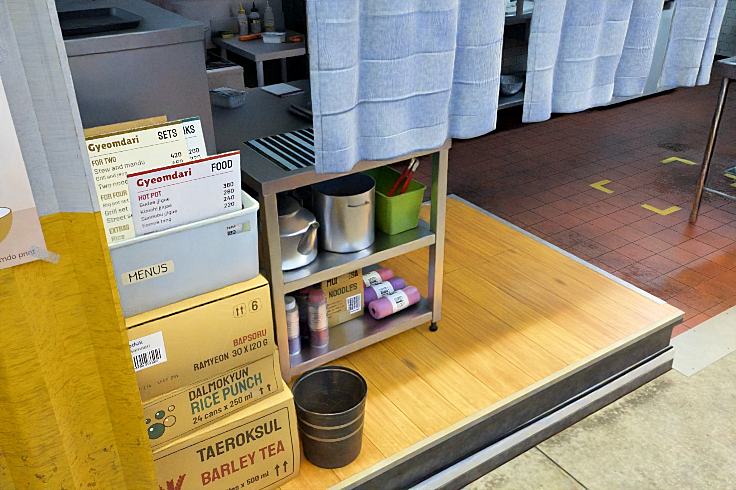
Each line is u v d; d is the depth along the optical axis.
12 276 1.170
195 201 1.459
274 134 2.209
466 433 2.114
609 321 2.567
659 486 2.213
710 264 3.457
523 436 2.313
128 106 1.782
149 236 1.432
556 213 3.995
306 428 1.883
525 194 4.239
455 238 3.168
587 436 2.409
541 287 2.783
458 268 2.925
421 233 2.323
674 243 3.656
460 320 2.582
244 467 1.788
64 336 1.302
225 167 1.455
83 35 1.679
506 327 2.539
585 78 2.002
